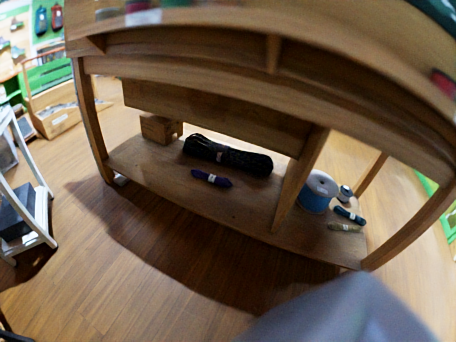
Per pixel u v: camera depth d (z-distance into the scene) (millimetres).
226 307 684
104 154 1008
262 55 349
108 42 460
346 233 831
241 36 339
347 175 1592
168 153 1162
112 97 2379
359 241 791
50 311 424
